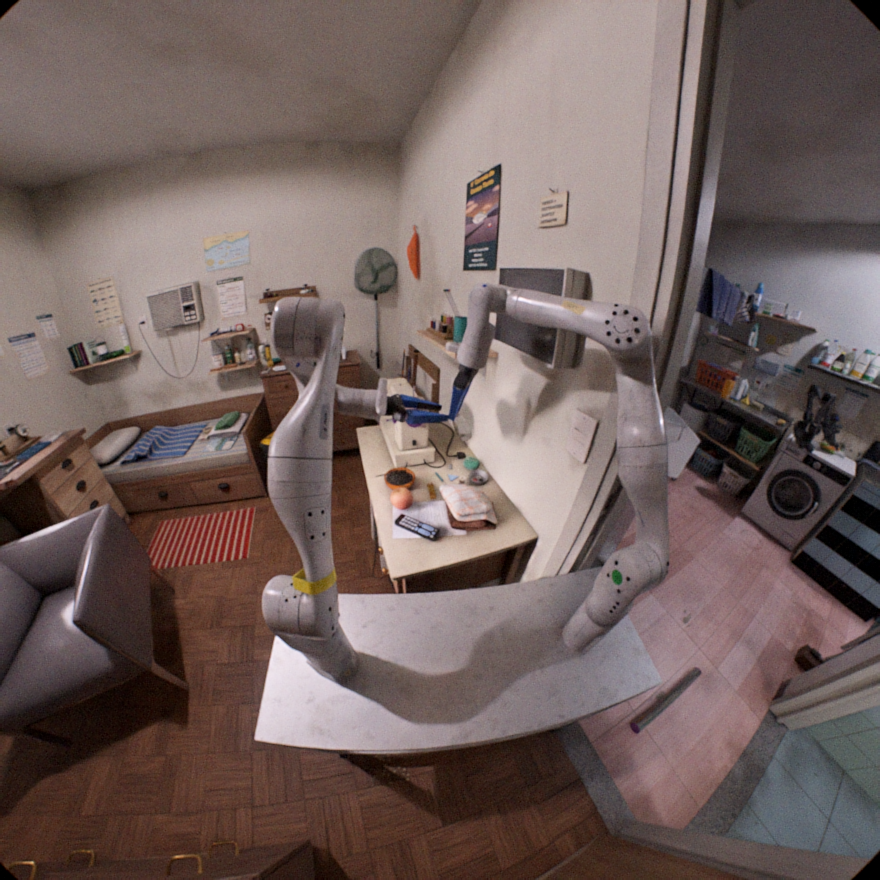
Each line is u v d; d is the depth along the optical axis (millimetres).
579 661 507
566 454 746
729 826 351
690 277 362
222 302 1883
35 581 573
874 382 952
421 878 389
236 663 985
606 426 587
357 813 551
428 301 1636
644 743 689
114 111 588
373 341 2528
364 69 797
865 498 836
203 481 1802
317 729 378
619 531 1112
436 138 1076
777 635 901
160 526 1626
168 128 857
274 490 337
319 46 618
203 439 1935
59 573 642
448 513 969
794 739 485
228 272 1788
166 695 751
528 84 466
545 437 828
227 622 1159
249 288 1922
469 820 546
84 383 1574
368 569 1594
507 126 609
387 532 914
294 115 1097
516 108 544
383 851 452
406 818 550
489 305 579
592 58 294
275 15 436
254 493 2005
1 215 645
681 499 2087
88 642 542
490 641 573
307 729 374
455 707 440
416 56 730
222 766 591
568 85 373
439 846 473
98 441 1704
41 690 373
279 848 361
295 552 1647
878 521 757
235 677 925
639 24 194
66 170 781
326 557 361
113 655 563
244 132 1144
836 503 1122
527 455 932
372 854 441
